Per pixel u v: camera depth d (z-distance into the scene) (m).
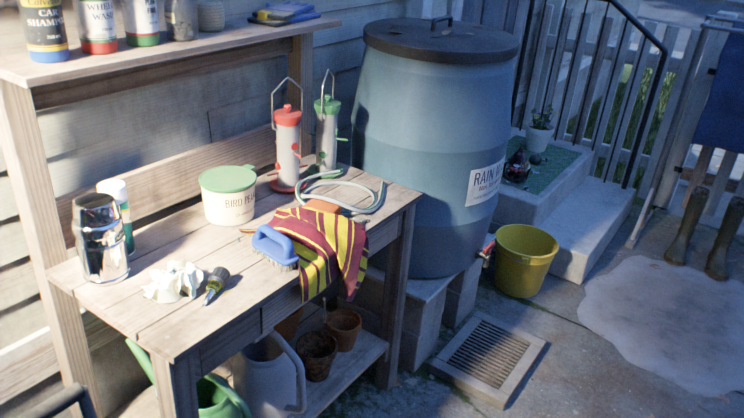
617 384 2.329
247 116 1.888
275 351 1.824
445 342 2.480
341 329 2.084
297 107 1.940
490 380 2.245
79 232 1.242
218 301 1.295
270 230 1.418
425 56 1.770
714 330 2.674
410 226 1.892
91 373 1.569
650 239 3.392
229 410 1.528
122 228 1.305
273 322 1.431
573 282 2.933
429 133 1.864
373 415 2.106
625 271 3.065
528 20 3.514
